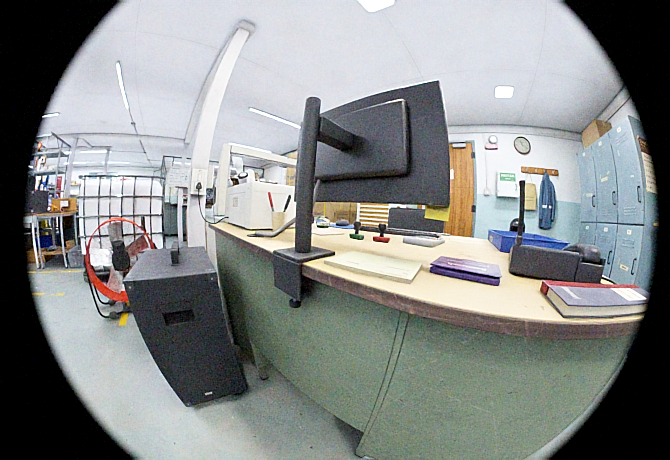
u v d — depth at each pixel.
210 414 0.322
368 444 0.232
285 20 0.721
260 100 1.877
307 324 0.332
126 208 1.041
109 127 1.084
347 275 0.239
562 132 1.046
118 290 0.631
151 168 4.116
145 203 1.235
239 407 0.417
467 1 0.328
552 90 0.626
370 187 0.402
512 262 0.211
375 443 0.220
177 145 2.878
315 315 0.314
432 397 0.168
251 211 0.601
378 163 0.359
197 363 0.375
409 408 0.187
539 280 0.167
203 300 0.426
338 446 0.311
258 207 0.622
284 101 1.965
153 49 0.470
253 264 0.473
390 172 0.346
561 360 0.061
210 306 0.442
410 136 0.336
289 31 0.844
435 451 0.129
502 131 1.707
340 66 1.326
